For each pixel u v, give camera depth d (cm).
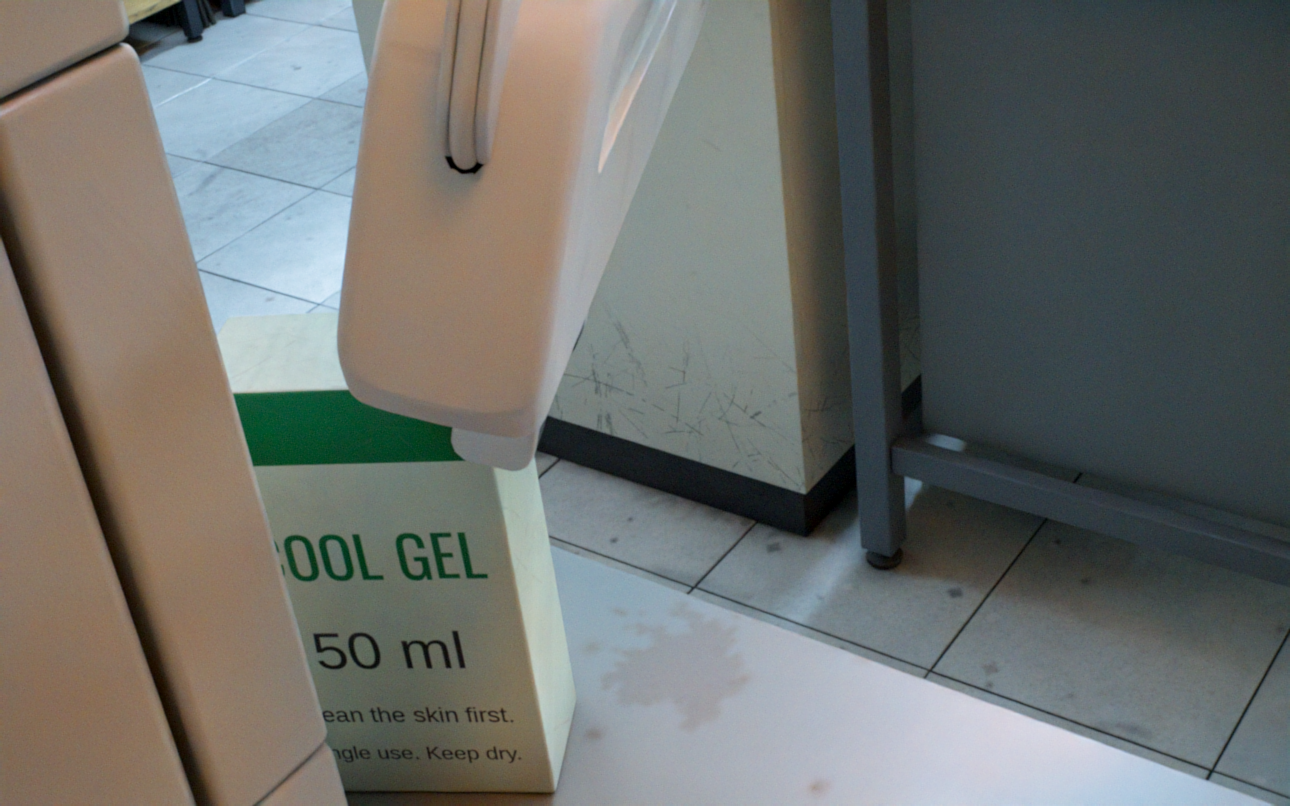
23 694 29.9
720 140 177.3
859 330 178.4
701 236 185.5
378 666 42.2
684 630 48.5
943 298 175.7
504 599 40.5
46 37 27.3
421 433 38.2
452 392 27.7
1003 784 42.3
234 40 368.1
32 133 27.5
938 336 178.5
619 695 46.6
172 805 33.6
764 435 195.0
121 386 30.1
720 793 43.2
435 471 38.7
